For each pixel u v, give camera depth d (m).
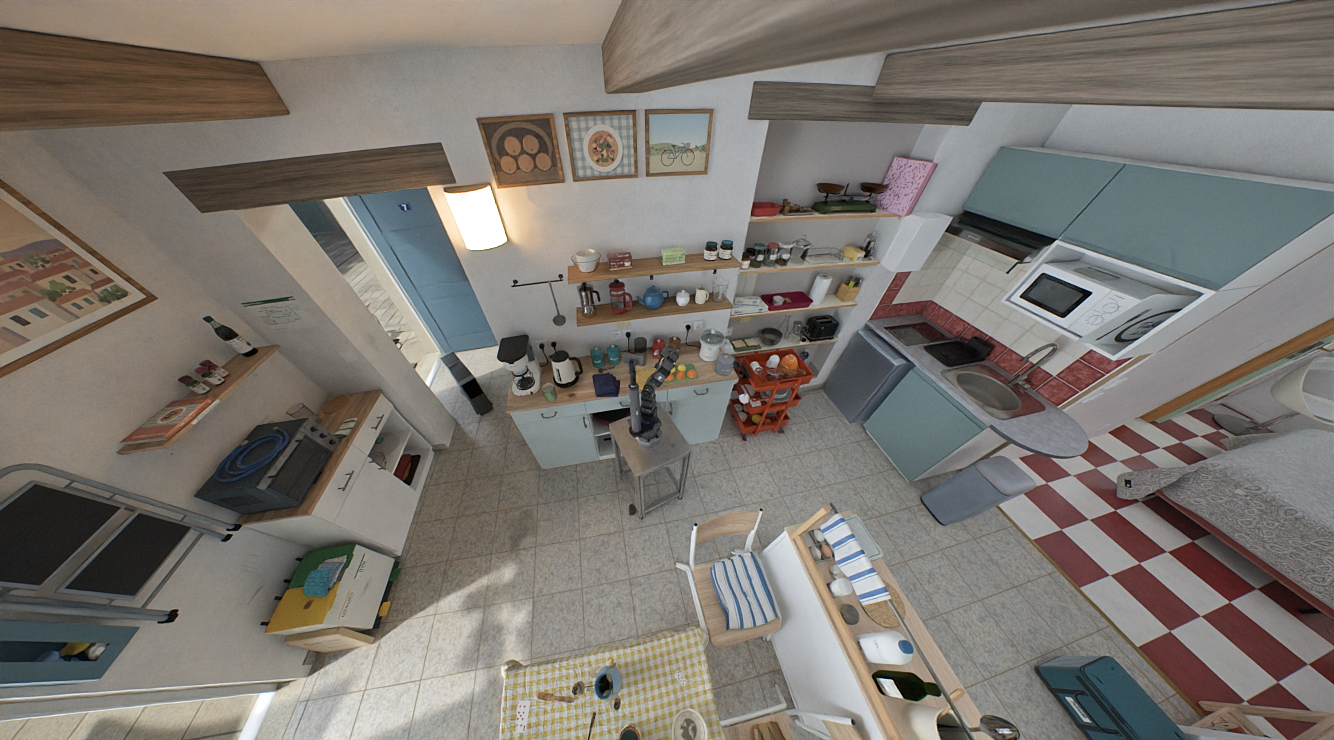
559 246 1.641
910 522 2.161
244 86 0.882
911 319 2.565
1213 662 1.496
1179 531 2.009
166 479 1.169
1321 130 0.954
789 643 1.443
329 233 7.797
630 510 2.302
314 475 1.523
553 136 1.265
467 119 1.175
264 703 1.474
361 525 1.730
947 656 1.602
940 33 0.184
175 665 1.095
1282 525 1.621
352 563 1.652
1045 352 1.828
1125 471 2.379
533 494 2.399
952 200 1.853
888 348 2.379
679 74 0.488
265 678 1.379
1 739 1.331
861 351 2.555
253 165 1.120
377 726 1.437
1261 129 1.058
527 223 1.521
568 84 1.161
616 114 1.251
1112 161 1.258
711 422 2.436
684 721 0.987
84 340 1.001
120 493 0.980
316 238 7.618
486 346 3.783
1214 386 2.363
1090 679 1.311
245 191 1.170
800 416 2.925
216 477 1.265
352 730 1.424
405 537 2.134
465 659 1.649
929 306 2.535
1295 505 1.592
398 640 1.704
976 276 2.147
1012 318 1.973
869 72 1.296
